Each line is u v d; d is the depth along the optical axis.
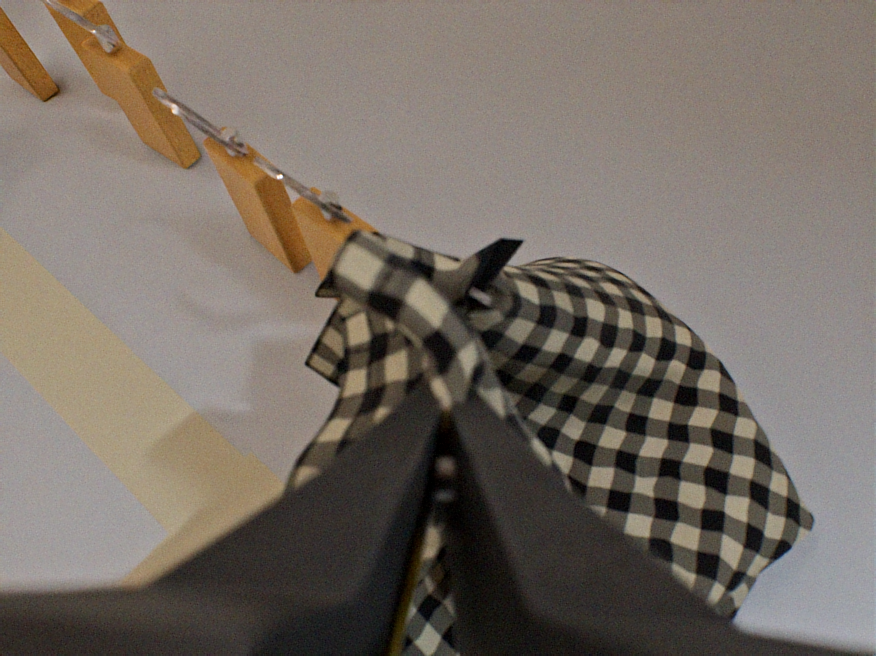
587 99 0.275
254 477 0.198
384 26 0.307
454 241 0.240
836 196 0.242
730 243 0.234
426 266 0.136
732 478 0.167
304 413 0.209
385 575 0.061
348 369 0.127
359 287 0.093
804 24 0.292
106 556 0.189
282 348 0.221
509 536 0.058
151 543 0.190
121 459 0.203
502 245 0.140
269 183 0.197
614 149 0.260
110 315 0.231
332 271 0.094
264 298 0.232
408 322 0.092
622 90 0.277
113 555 0.189
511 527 0.060
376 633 0.060
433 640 0.167
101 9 0.245
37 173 0.269
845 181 0.245
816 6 0.298
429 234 0.243
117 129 0.280
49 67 0.304
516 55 0.291
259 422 0.208
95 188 0.263
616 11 0.304
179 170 0.266
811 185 0.245
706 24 0.296
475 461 0.073
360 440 0.076
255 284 0.235
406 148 0.266
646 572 0.054
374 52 0.297
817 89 0.271
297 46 0.302
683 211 0.242
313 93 0.285
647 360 0.176
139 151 0.273
